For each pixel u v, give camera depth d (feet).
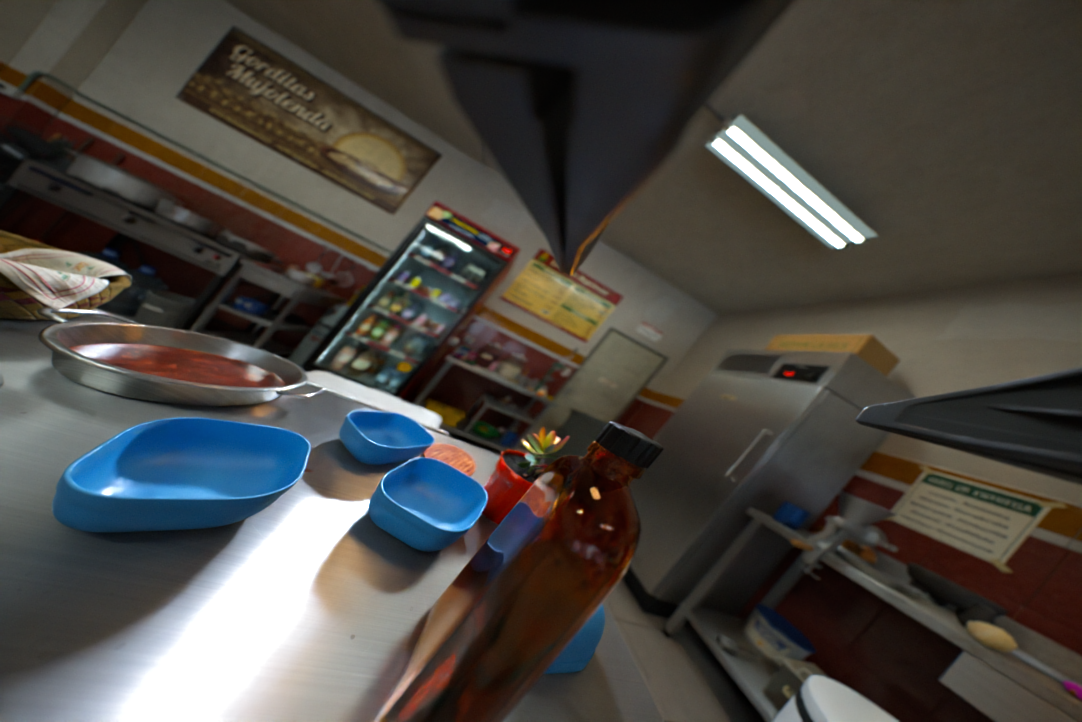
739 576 4.438
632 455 0.419
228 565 0.499
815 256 5.948
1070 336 3.833
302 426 1.027
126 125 6.442
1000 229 4.067
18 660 0.318
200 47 6.466
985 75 2.879
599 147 0.167
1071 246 3.894
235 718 0.346
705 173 5.256
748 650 3.518
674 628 3.945
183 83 6.512
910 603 2.584
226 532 0.552
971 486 3.666
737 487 4.137
